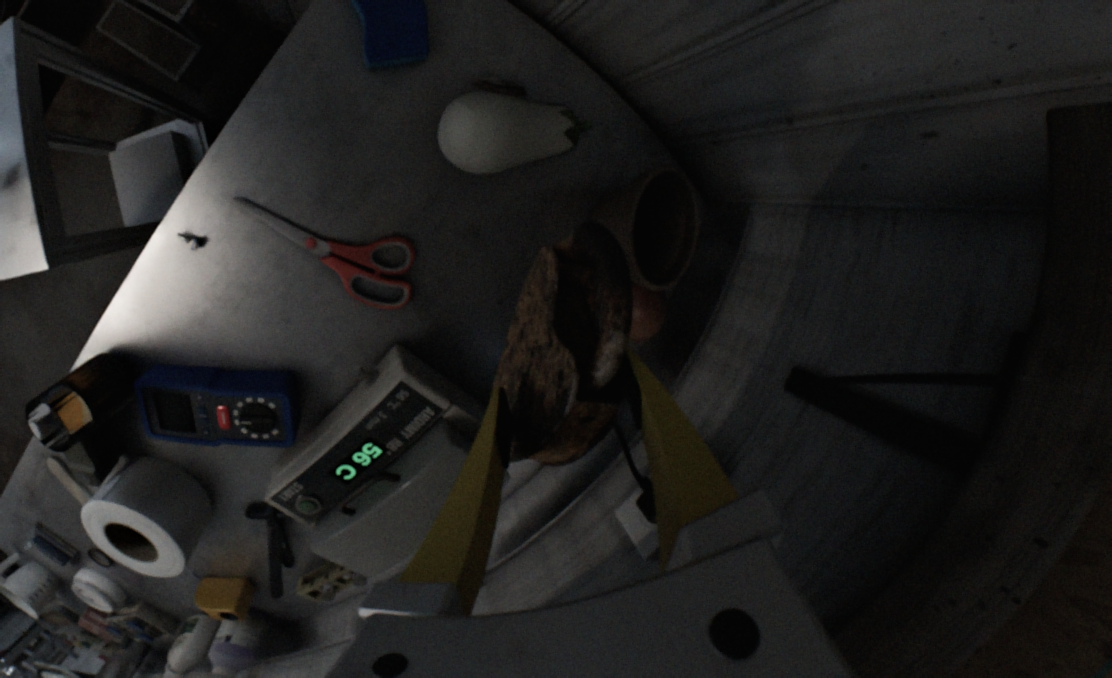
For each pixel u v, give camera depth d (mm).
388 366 322
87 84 1515
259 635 330
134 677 354
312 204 381
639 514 112
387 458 285
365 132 368
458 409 271
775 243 104
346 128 373
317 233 380
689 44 165
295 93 386
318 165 380
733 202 207
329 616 337
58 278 1551
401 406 284
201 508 382
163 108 1003
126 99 1460
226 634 324
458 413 271
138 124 1444
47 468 487
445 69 346
